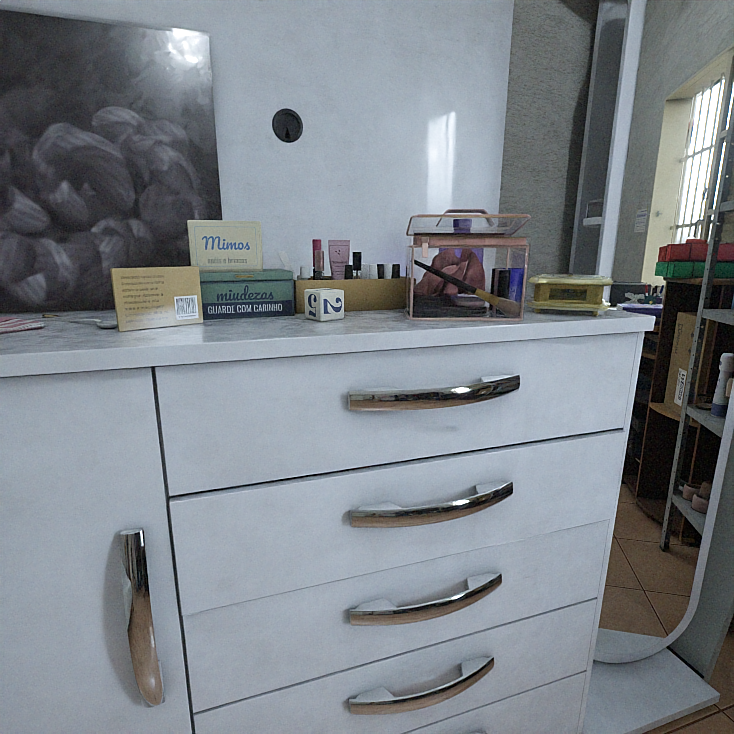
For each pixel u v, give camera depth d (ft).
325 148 3.228
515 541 2.748
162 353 1.843
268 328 2.210
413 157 3.436
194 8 2.803
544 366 2.506
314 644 2.465
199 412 1.983
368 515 2.265
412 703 2.612
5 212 2.591
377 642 2.599
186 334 2.059
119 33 2.688
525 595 2.884
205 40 2.830
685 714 3.699
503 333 2.326
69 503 1.905
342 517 2.306
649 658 4.121
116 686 2.165
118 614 2.085
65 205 2.677
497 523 2.638
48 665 2.039
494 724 3.084
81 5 2.635
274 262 3.302
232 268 2.461
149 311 2.177
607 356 2.630
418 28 3.232
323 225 3.348
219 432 2.031
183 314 2.283
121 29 2.689
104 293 2.776
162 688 2.156
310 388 2.115
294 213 3.266
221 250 2.424
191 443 2.004
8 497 1.828
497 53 3.449
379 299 2.807
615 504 2.954
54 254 2.680
